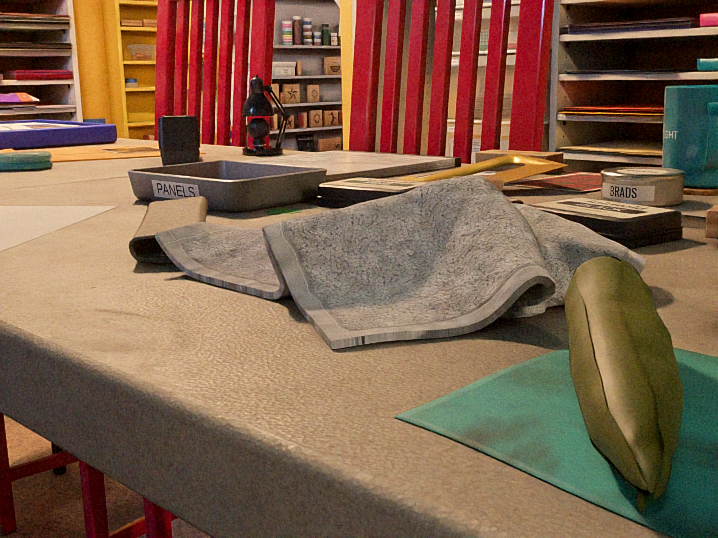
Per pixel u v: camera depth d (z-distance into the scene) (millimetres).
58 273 550
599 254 461
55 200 881
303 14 3988
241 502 308
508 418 306
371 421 308
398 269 457
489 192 469
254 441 298
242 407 323
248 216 760
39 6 3045
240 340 404
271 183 793
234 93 1618
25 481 1933
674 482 257
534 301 421
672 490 252
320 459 279
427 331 400
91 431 382
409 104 1310
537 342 394
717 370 351
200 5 1685
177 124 1190
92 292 500
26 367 419
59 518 1768
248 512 306
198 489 327
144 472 354
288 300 475
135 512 1787
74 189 965
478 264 436
